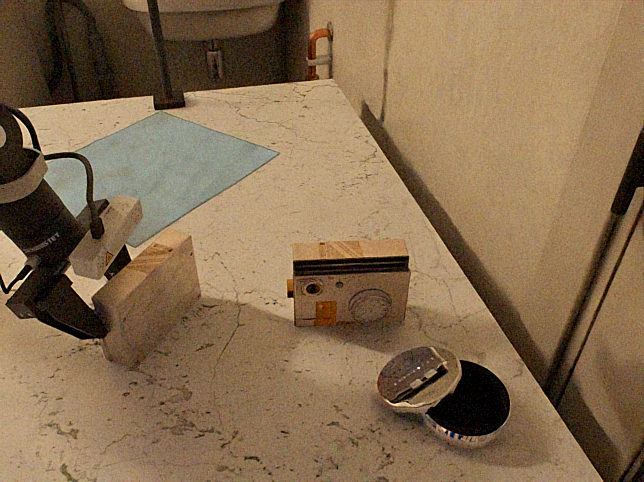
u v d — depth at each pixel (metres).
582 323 0.631
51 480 0.518
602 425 0.623
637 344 0.552
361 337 0.657
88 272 0.505
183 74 2.021
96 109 1.117
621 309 0.566
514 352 0.642
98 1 1.811
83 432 0.557
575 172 0.584
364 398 0.591
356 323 0.672
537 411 0.581
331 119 1.092
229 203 0.867
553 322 0.664
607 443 0.620
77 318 0.558
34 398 0.588
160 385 0.602
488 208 0.796
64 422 0.566
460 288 0.724
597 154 0.549
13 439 0.551
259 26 1.633
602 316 0.596
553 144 0.632
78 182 0.907
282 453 0.541
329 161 0.968
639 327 0.546
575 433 0.675
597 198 0.558
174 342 0.649
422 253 0.778
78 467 0.528
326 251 0.626
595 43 0.545
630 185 0.497
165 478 0.521
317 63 1.464
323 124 1.075
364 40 1.198
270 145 1.010
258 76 2.097
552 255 0.645
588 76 0.562
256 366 0.623
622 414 0.589
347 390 0.599
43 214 0.519
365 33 1.185
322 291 0.629
